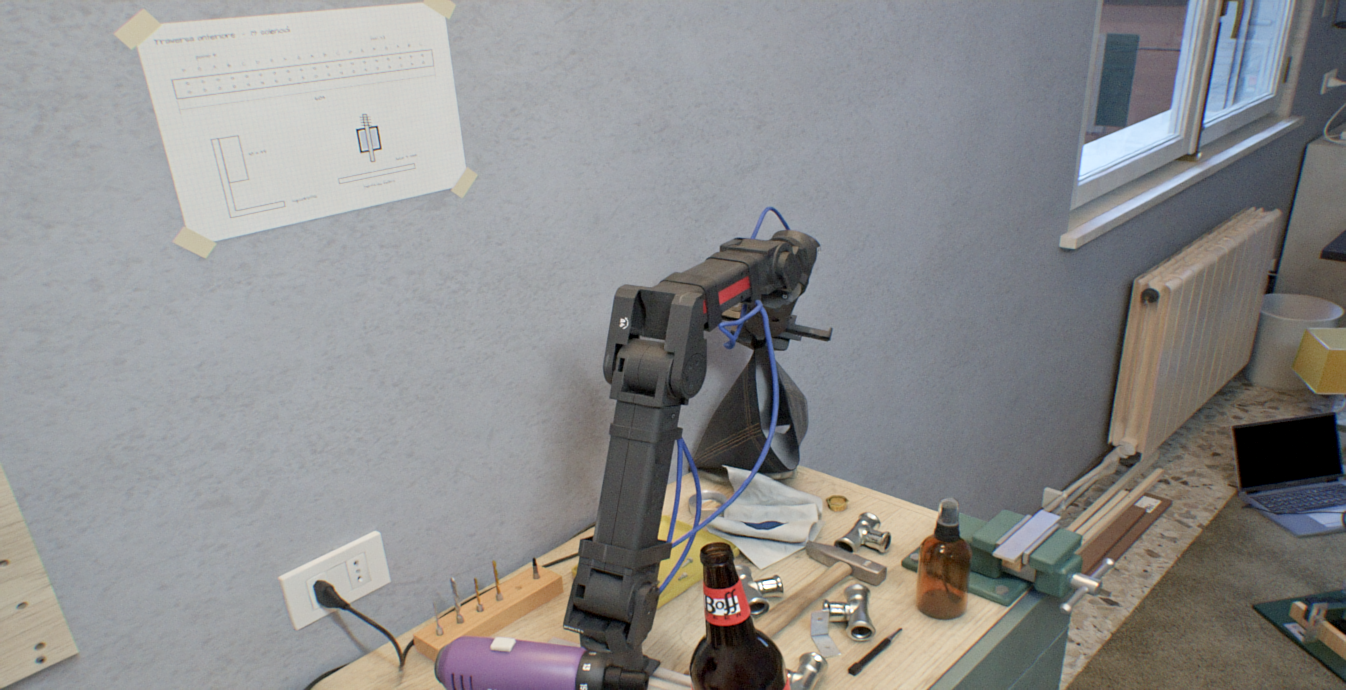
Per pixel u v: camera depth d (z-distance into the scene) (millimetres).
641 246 1378
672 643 1212
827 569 1308
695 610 1267
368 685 1169
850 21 1568
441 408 1212
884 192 1776
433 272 1148
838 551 1333
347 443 1132
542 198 1231
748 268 1167
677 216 1412
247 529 1074
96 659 998
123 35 859
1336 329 3108
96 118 863
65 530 942
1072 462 2885
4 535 880
